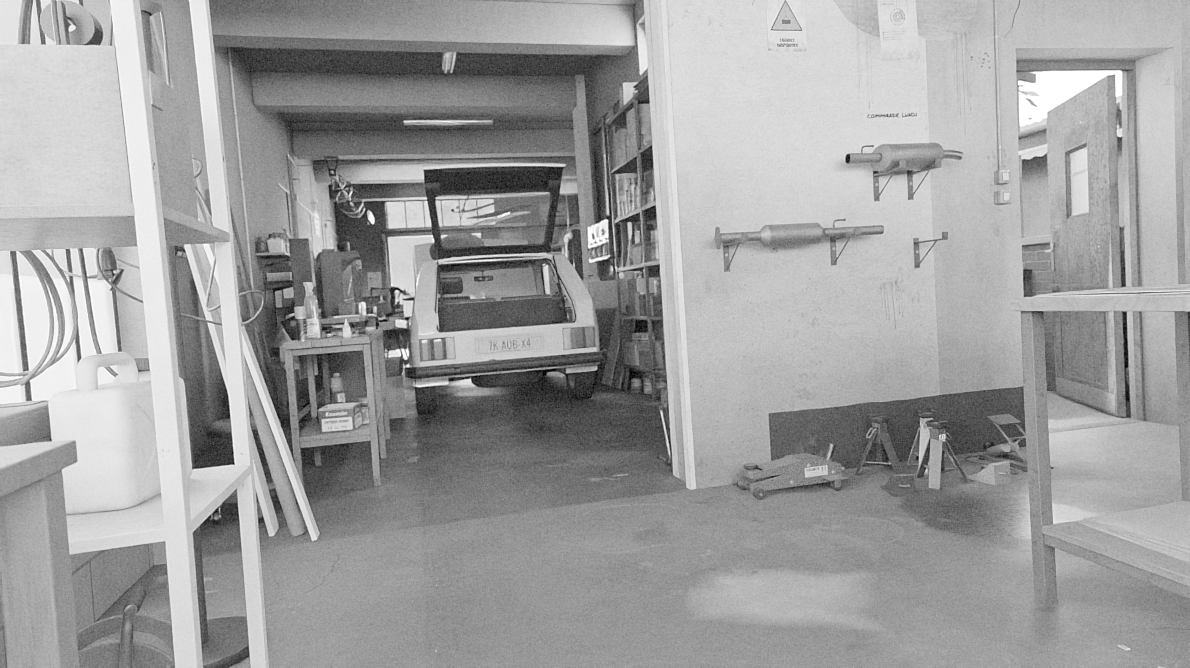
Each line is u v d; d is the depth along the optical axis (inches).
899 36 146.25
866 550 102.14
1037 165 392.16
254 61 322.33
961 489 128.10
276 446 125.30
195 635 46.95
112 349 111.76
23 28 61.71
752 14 138.77
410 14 265.35
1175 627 76.70
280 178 387.98
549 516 127.41
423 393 247.42
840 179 144.19
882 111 145.94
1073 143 194.38
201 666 47.75
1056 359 212.95
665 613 86.20
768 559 100.97
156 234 45.63
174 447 46.20
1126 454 145.18
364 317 263.83
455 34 269.28
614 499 135.24
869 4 144.49
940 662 71.97
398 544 118.07
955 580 90.65
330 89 341.82
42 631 35.16
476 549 112.98
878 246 146.63
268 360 271.25
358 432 157.73
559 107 369.74
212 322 89.72
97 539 45.37
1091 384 191.07
